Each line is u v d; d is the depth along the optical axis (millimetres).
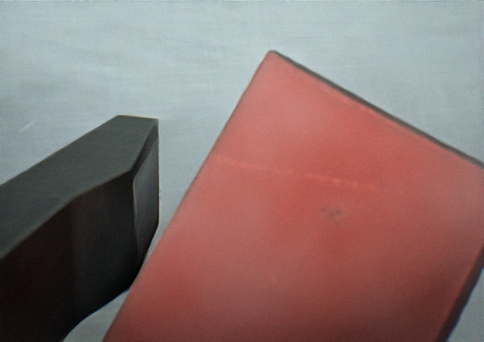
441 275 112
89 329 240
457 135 336
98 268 119
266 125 121
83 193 113
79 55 284
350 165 118
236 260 116
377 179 116
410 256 113
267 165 120
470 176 115
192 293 116
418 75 344
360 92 327
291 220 117
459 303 111
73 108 273
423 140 117
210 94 298
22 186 113
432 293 111
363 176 117
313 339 112
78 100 275
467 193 114
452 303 111
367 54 339
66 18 290
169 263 118
